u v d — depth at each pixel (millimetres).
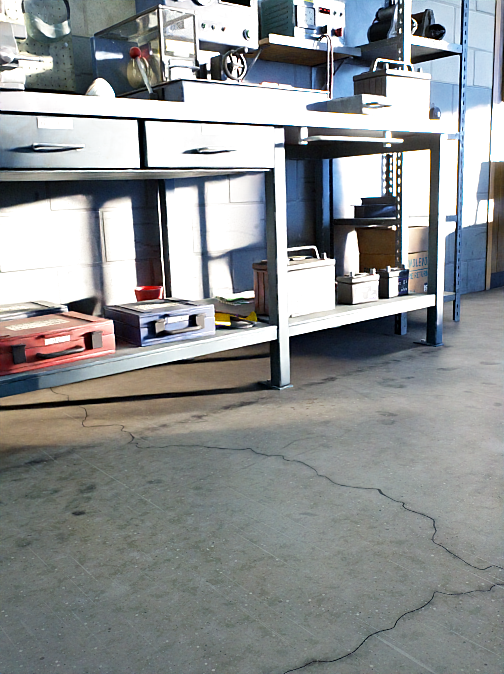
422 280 3195
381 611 1044
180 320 2021
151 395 2238
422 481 1504
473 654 940
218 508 1409
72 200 2446
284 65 2987
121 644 988
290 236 3152
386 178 3504
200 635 1002
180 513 1393
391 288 2681
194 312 2047
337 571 1159
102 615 1059
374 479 1523
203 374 2480
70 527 1350
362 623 1017
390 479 1520
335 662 934
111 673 928
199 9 2369
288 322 2235
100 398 2224
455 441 1734
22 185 2323
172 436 1845
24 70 2251
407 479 1517
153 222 2673
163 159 1833
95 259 2536
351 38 3205
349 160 3311
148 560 1216
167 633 1010
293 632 1001
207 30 2402
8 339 1682
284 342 2234
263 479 1545
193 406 2104
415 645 963
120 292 2624
